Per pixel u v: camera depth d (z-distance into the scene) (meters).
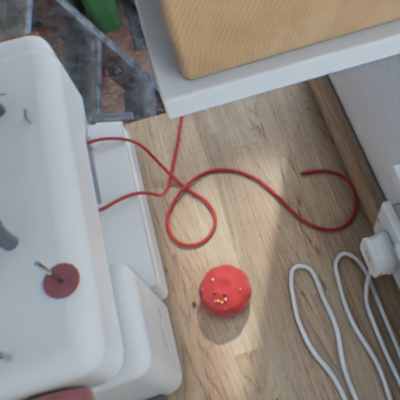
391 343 0.696
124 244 0.681
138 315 0.533
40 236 0.472
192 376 0.685
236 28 0.293
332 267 0.746
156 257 0.707
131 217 0.698
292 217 0.783
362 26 0.328
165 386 0.607
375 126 0.681
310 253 0.757
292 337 0.703
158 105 1.755
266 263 0.752
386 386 0.665
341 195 0.797
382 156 0.690
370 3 0.313
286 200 0.796
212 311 0.696
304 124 0.858
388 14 0.327
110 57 1.518
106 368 0.457
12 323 0.437
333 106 0.800
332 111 0.797
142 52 2.104
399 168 0.566
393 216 0.595
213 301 0.692
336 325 0.702
